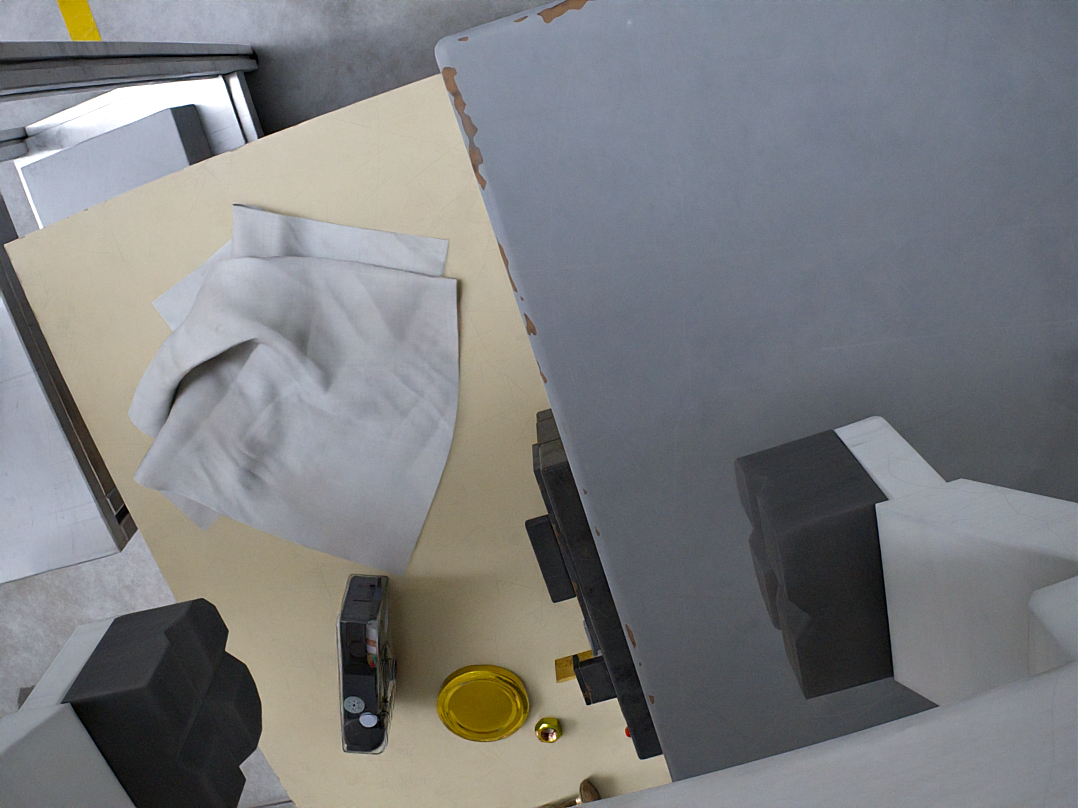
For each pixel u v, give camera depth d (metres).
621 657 0.532
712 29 0.119
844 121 0.123
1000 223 0.129
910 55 0.120
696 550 0.147
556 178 0.126
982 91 0.122
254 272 0.528
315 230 0.544
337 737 0.685
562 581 0.558
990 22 0.118
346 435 0.592
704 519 0.145
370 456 0.598
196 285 0.555
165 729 0.076
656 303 0.132
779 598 0.079
